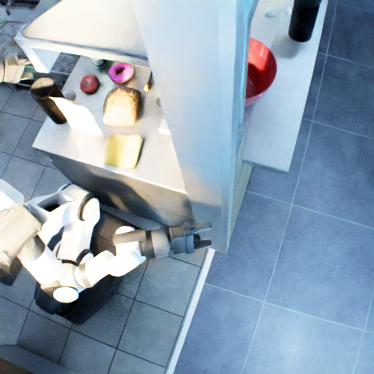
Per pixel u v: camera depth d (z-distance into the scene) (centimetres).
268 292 199.1
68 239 176.3
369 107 231.5
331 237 205.9
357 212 209.3
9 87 261.9
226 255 207.8
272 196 216.9
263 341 190.6
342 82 239.3
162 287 204.7
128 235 105.1
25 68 209.4
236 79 57.8
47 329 201.2
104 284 190.8
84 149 139.8
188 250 112.1
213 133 74.8
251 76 132.1
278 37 139.5
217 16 43.7
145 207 178.4
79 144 140.7
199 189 113.0
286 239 207.9
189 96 64.2
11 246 91.0
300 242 206.6
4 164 239.6
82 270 112.3
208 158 87.9
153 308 201.2
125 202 183.3
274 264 203.9
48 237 138.8
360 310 191.0
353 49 248.2
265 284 200.7
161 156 136.0
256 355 188.5
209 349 191.6
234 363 188.0
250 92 131.1
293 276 200.7
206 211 135.0
